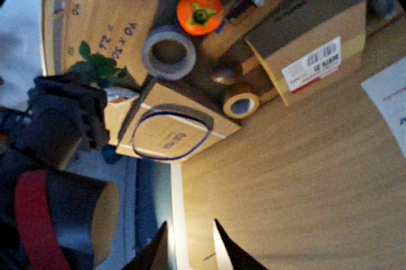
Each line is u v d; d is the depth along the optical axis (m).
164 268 0.073
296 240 0.277
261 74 0.346
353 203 0.202
